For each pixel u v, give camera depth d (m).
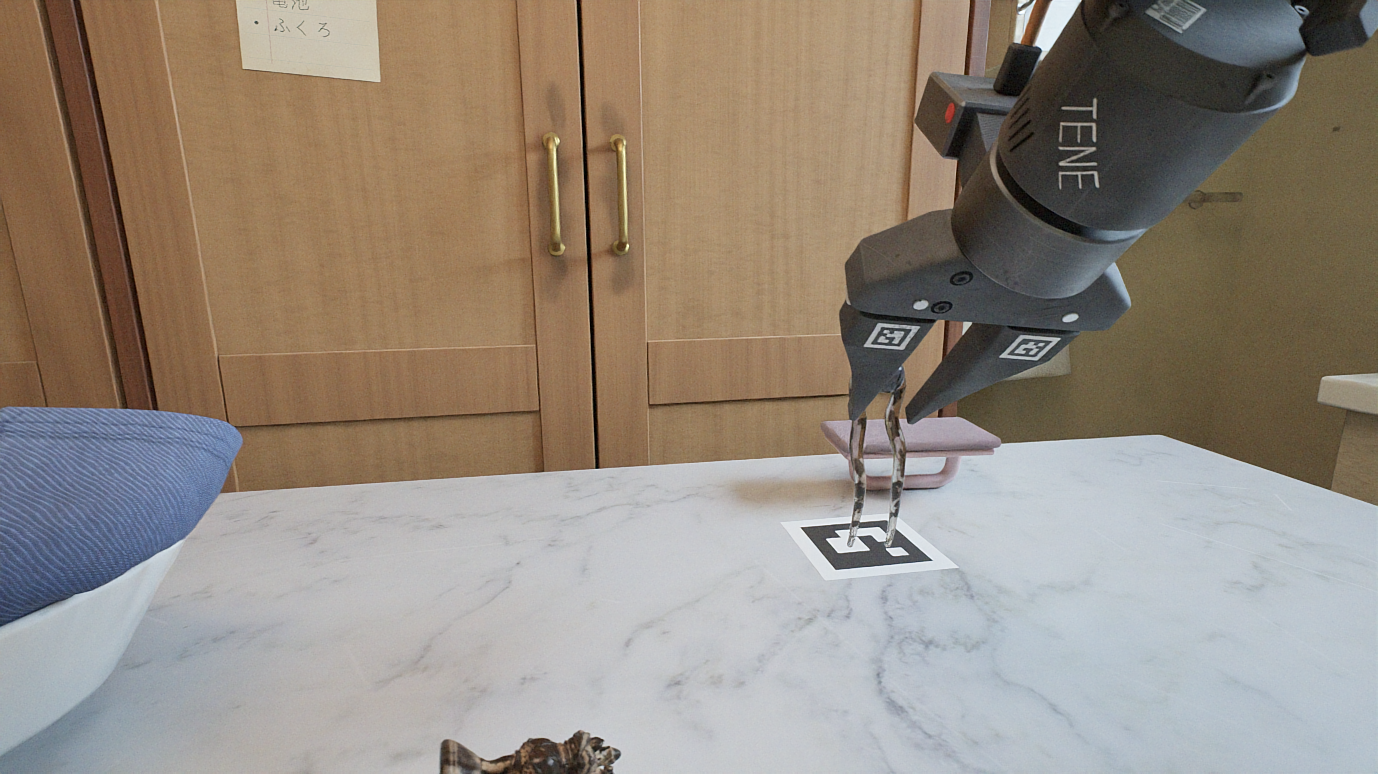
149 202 0.608
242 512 0.525
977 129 0.270
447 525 0.497
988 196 0.230
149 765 0.275
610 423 0.730
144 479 0.268
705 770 0.268
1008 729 0.290
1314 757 0.276
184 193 0.611
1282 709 0.303
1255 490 0.558
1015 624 0.367
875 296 0.266
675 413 0.747
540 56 0.644
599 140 0.669
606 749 0.231
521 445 0.721
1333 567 0.431
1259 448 1.345
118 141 0.594
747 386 0.752
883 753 0.276
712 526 0.492
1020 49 0.274
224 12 0.593
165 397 0.642
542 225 0.675
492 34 0.636
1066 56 0.192
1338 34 0.168
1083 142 0.194
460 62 0.635
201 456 0.292
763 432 0.772
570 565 0.435
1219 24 0.177
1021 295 0.264
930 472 0.602
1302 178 1.250
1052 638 0.355
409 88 0.632
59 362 0.620
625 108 0.668
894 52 0.712
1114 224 0.208
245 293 0.640
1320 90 1.217
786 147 0.710
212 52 0.597
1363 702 0.309
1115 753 0.277
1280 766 0.272
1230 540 0.468
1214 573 0.423
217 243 0.628
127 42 0.581
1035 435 1.365
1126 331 1.356
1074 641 0.352
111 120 0.590
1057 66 0.196
